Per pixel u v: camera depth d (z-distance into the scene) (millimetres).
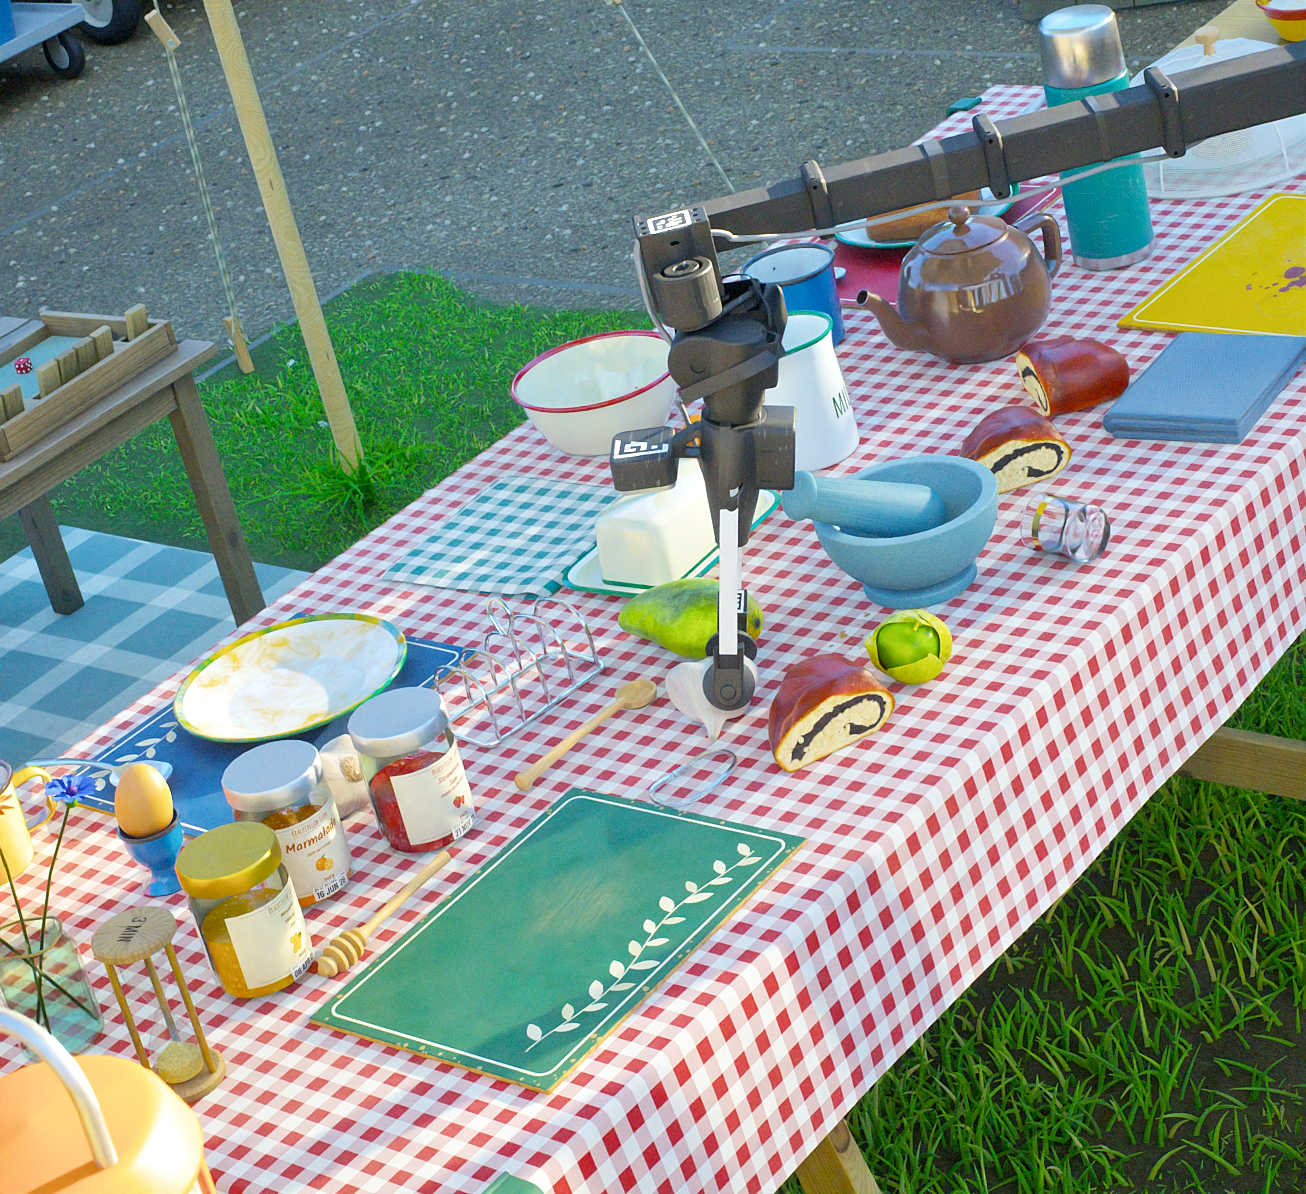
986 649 2342
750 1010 2036
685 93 6062
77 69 7132
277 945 2121
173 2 7587
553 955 2096
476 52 6629
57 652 4448
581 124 6038
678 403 2199
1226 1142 2921
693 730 2334
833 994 2102
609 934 2104
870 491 2412
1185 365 2654
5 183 6563
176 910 2272
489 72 6480
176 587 4554
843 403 2677
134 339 4054
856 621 2427
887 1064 2152
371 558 2732
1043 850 2273
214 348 4099
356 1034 2069
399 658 2496
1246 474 2497
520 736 2386
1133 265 2924
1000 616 2382
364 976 2127
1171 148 2225
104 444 4020
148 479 4951
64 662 4414
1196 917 3224
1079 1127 2976
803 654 2399
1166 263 2910
